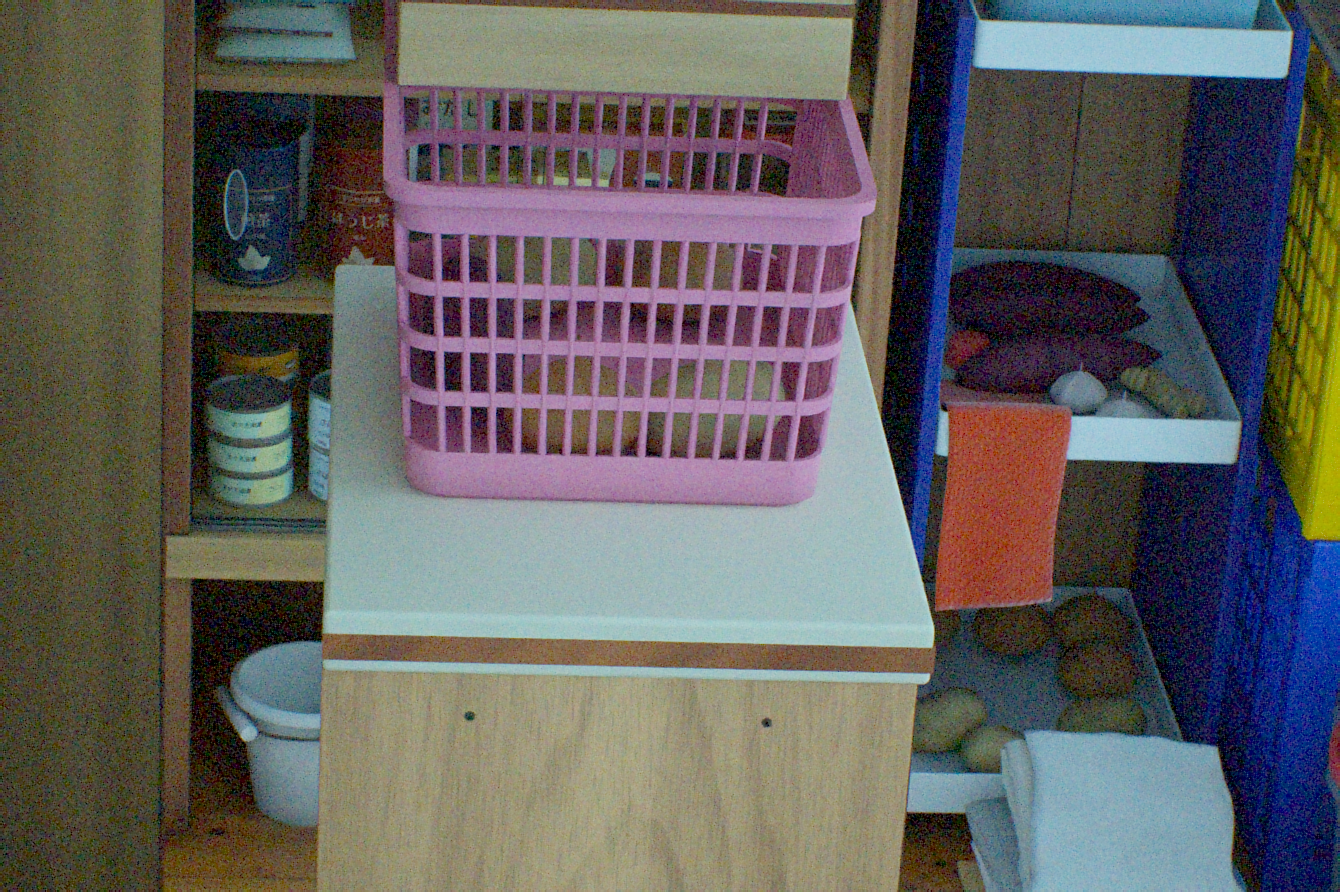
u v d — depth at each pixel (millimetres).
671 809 2119
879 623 2078
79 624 2455
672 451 2219
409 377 2210
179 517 3510
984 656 3953
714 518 2177
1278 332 3643
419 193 2081
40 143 2321
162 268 2359
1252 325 3510
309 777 3640
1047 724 3836
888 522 2185
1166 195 3855
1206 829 3437
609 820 2120
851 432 2287
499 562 2114
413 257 2421
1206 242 3726
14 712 2478
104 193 2336
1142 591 3969
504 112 2401
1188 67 3383
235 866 3602
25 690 2472
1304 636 3540
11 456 2404
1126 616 3969
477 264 2327
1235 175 3611
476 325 2259
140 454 2409
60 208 2339
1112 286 3785
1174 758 3546
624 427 2193
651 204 2091
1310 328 3521
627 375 2329
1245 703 3747
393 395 2295
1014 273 3771
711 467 2176
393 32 2296
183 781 3628
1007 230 3860
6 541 2428
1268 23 3459
